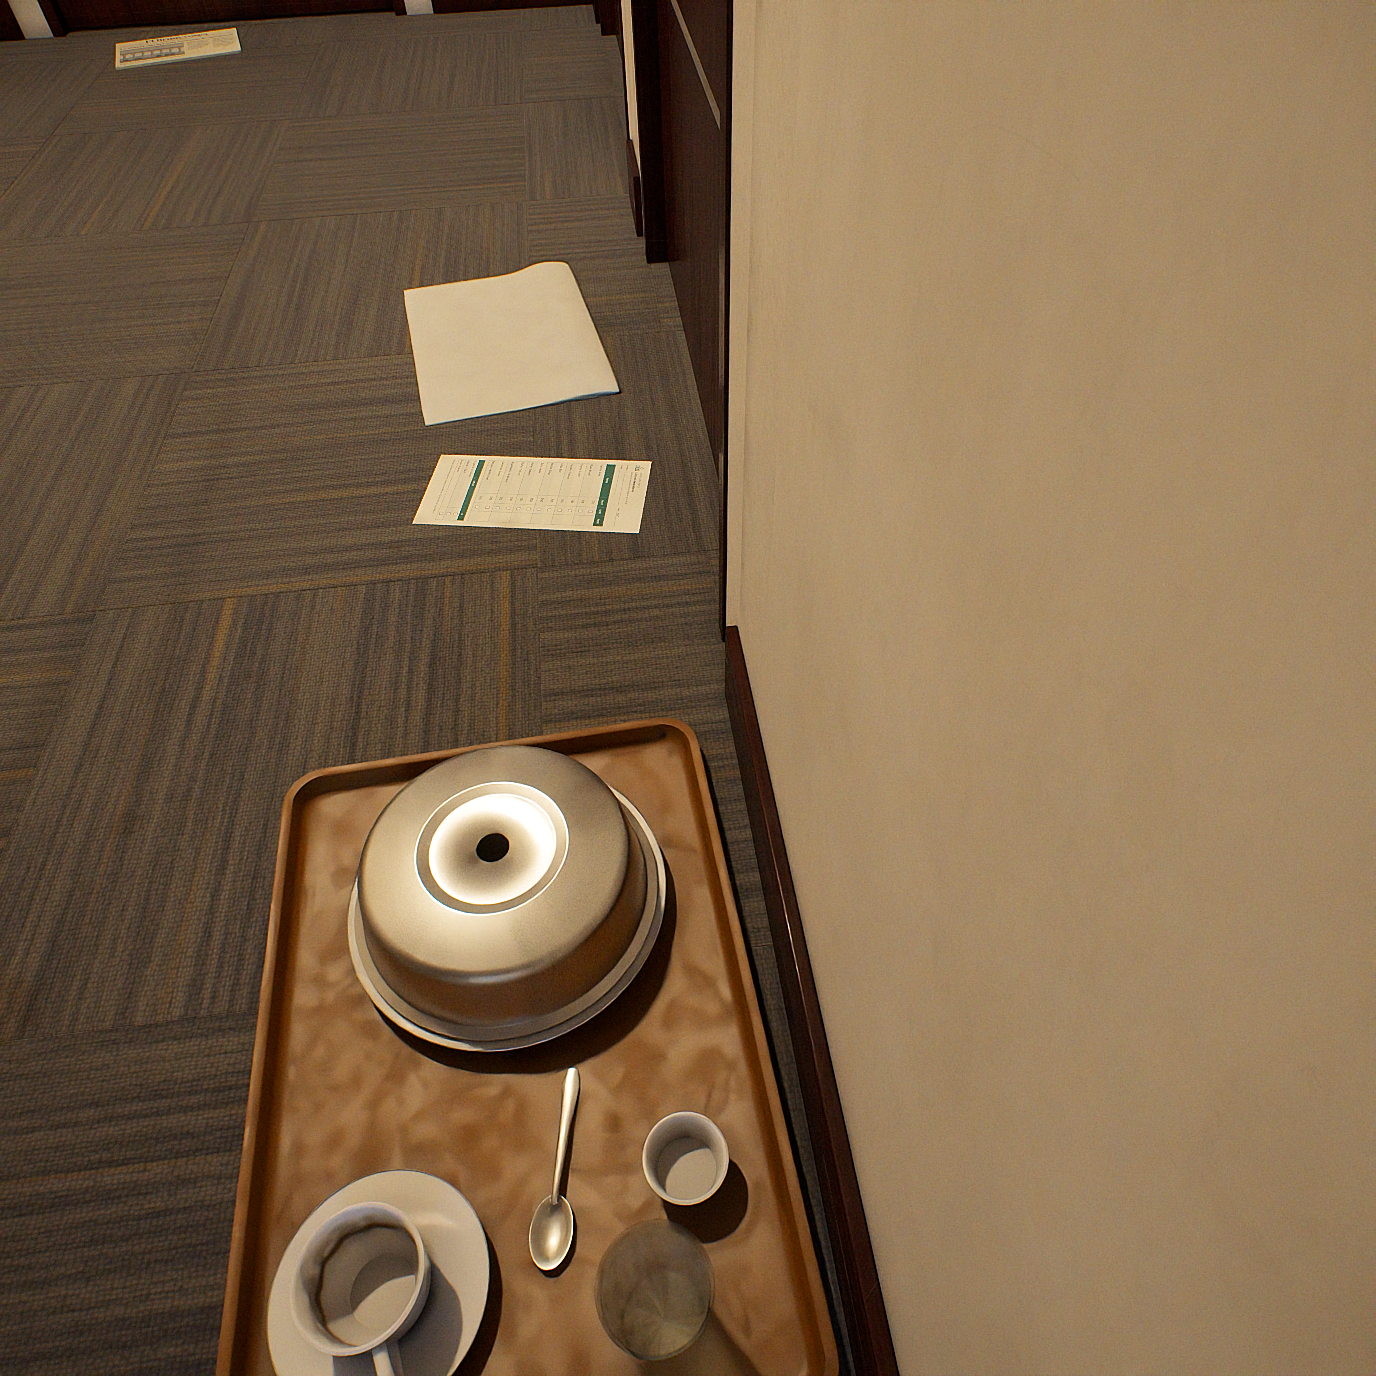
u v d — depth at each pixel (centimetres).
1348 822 14.8
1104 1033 23.8
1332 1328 16.5
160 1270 65.9
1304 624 15.3
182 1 245.4
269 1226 67.0
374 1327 62.1
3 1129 72.1
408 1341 61.4
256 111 208.1
